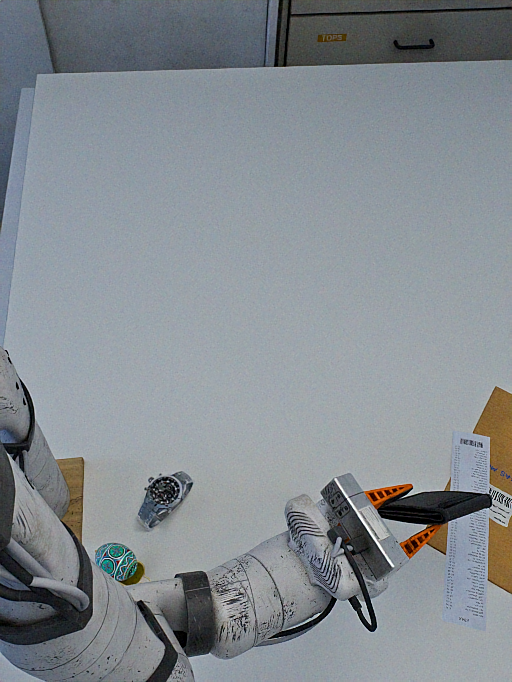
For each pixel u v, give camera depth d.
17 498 0.272
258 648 0.800
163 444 0.956
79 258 1.164
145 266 1.160
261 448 0.960
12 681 0.767
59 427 0.965
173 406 0.995
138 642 0.423
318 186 1.307
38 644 0.345
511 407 1.016
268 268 1.170
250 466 0.942
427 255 1.207
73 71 1.706
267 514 0.901
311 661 0.794
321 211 1.264
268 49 1.697
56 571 0.316
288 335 1.084
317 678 0.783
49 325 1.074
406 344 1.084
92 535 0.873
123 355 1.046
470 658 0.804
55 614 0.334
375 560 0.545
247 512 0.901
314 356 1.061
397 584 0.853
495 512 0.913
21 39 1.591
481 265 1.198
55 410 0.981
